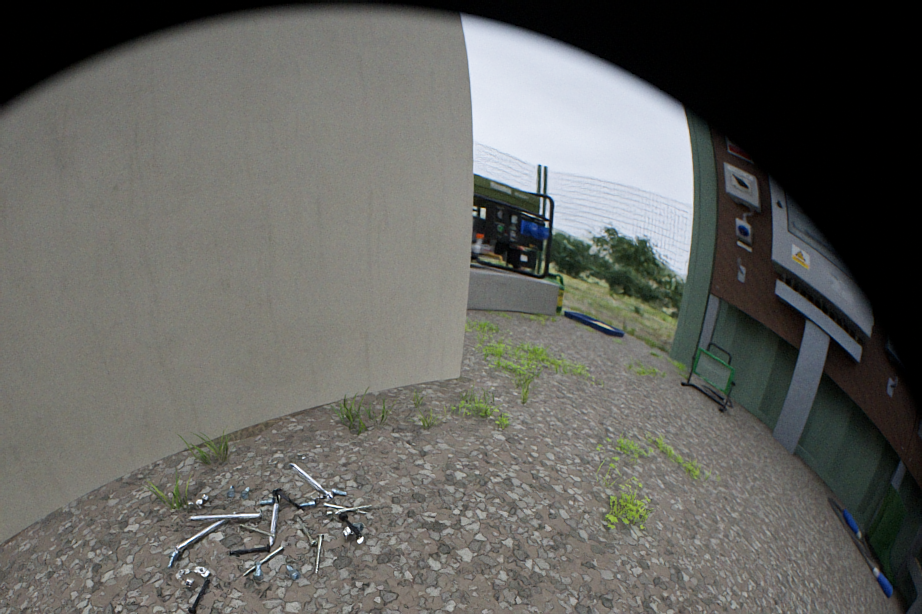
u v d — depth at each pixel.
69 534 0.465
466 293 0.585
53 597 0.397
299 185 0.323
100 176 0.186
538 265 3.628
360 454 0.535
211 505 0.477
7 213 0.148
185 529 0.452
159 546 0.437
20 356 0.319
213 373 0.508
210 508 0.473
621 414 0.696
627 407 0.733
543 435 0.588
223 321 0.453
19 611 0.386
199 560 0.419
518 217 1.048
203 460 0.546
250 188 0.302
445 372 0.717
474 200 1.087
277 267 0.423
